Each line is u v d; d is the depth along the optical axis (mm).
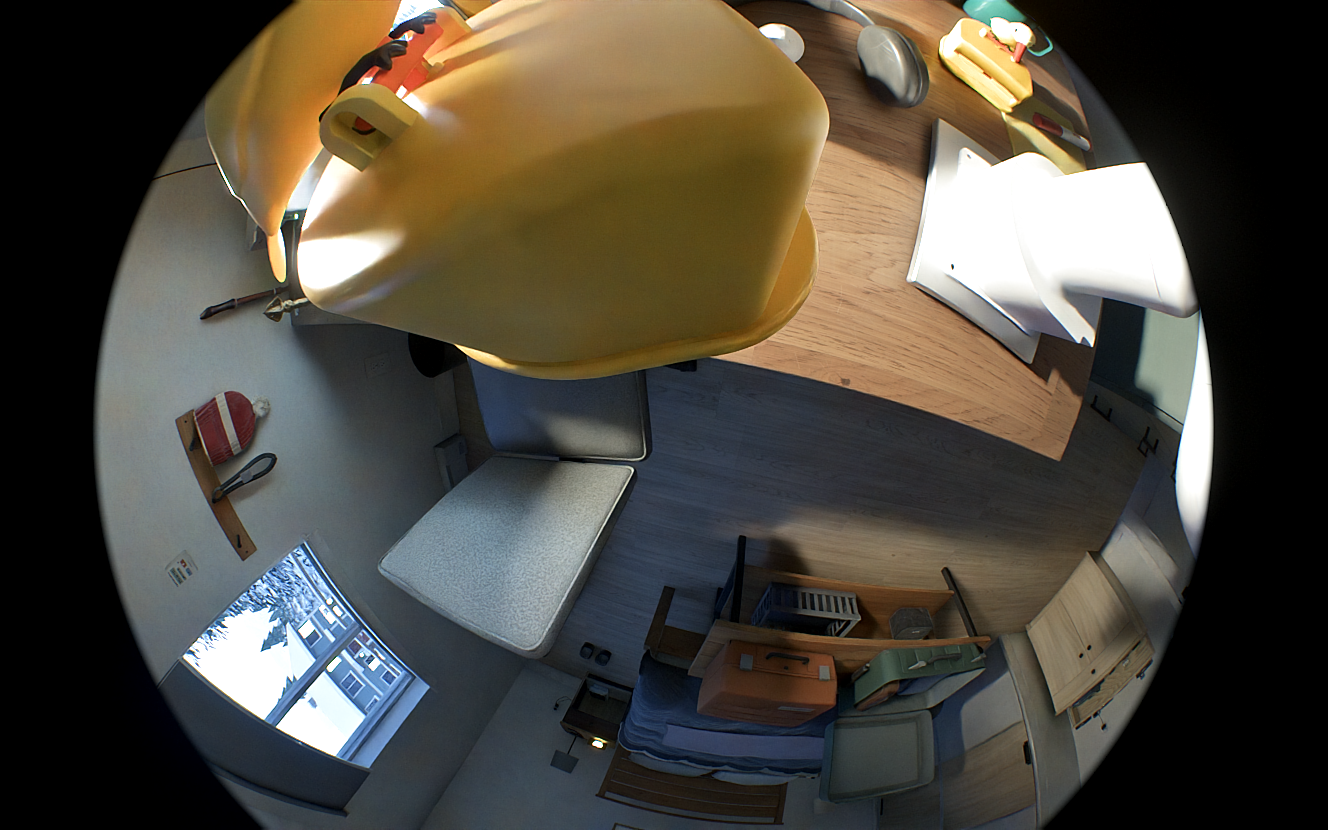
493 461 739
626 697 2265
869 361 224
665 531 1336
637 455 671
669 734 1087
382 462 1019
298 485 625
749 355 253
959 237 139
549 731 1952
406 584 393
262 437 474
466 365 1288
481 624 340
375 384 928
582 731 1770
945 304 181
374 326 858
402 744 871
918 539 1010
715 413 1064
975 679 1046
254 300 354
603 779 1591
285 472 570
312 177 225
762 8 96
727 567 1330
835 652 762
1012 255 91
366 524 946
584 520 514
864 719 728
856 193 172
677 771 1500
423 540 476
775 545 1213
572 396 647
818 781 1440
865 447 951
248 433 394
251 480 410
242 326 336
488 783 1294
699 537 1299
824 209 187
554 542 470
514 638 324
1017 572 869
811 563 1202
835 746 679
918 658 624
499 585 391
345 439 825
